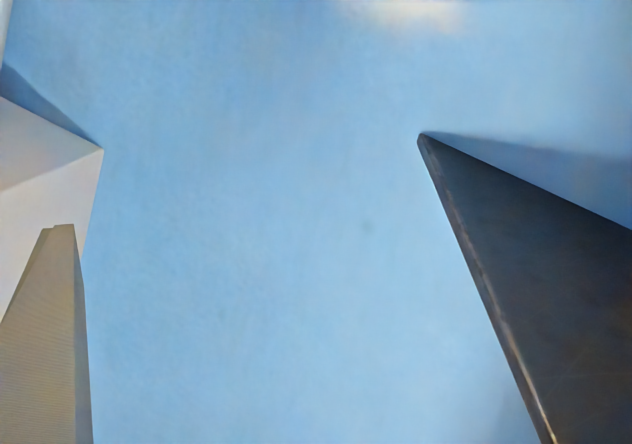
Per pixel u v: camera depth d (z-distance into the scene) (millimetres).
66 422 149
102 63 372
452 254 340
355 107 341
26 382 160
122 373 400
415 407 357
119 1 364
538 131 320
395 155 339
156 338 390
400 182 341
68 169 367
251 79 352
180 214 374
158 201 377
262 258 366
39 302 182
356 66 337
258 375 377
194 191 370
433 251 342
